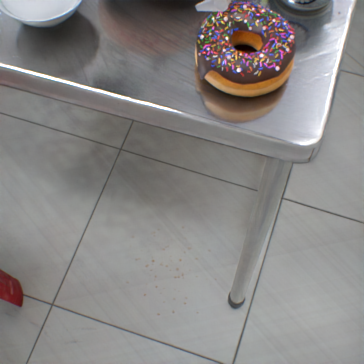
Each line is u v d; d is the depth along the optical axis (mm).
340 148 1448
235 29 606
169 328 1261
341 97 1512
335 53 640
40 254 1330
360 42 1586
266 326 1263
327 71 630
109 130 1468
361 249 1337
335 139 1459
